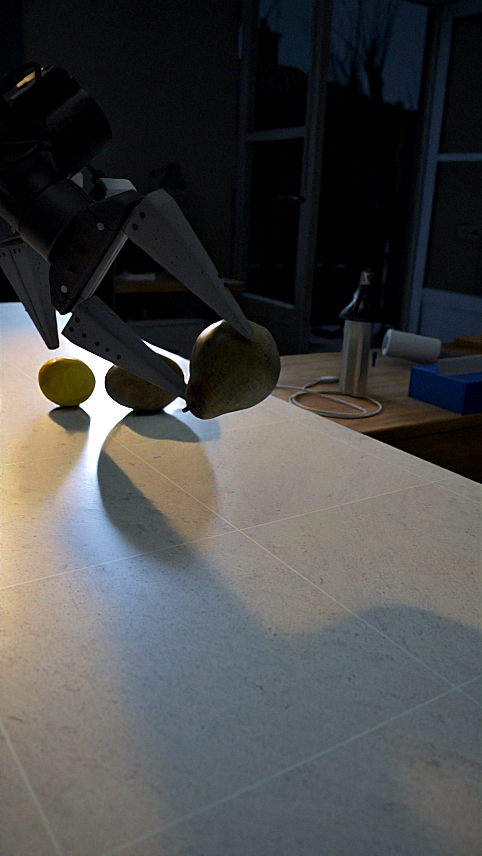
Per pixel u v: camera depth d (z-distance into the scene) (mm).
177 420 811
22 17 2664
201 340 534
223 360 521
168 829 283
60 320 1411
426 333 4122
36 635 406
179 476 649
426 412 1065
